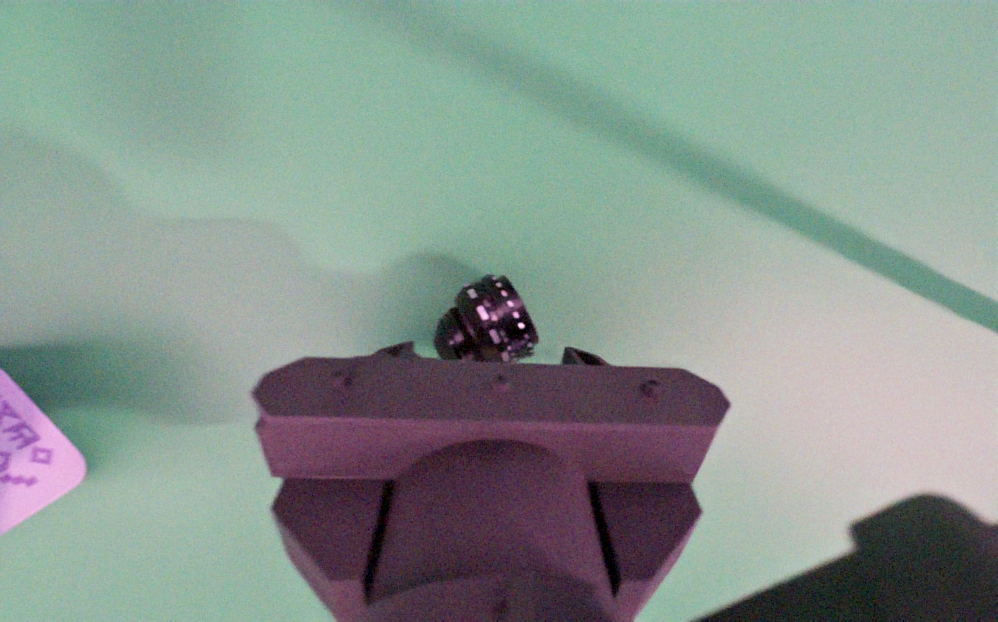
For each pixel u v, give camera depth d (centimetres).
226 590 21.8
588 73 21.7
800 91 23.9
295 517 10.3
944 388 28.3
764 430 26.3
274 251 20.2
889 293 26.6
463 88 20.8
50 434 19.1
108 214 18.8
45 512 19.9
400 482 11.0
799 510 27.5
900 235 26.2
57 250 18.7
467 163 21.2
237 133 19.3
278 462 10.9
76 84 18.0
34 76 17.8
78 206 18.6
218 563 21.5
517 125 21.4
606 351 23.8
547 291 22.8
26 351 18.9
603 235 22.9
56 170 18.3
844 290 26.0
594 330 23.5
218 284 19.9
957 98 25.7
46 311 18.9
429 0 20.0
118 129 18.5
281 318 20.6
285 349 20.8
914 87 25.1
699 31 22.5
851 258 25.8
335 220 20.5
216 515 21.2
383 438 10.6
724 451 25.9
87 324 19.2
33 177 18.2
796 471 27.1
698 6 22.3
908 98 25.1
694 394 10.3
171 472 20.6
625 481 11.8
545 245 22.4
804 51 23.6
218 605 21.8
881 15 24.2
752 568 27.4
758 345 25.4
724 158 23.6
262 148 19.6
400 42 20.0
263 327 20.5
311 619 22.7
